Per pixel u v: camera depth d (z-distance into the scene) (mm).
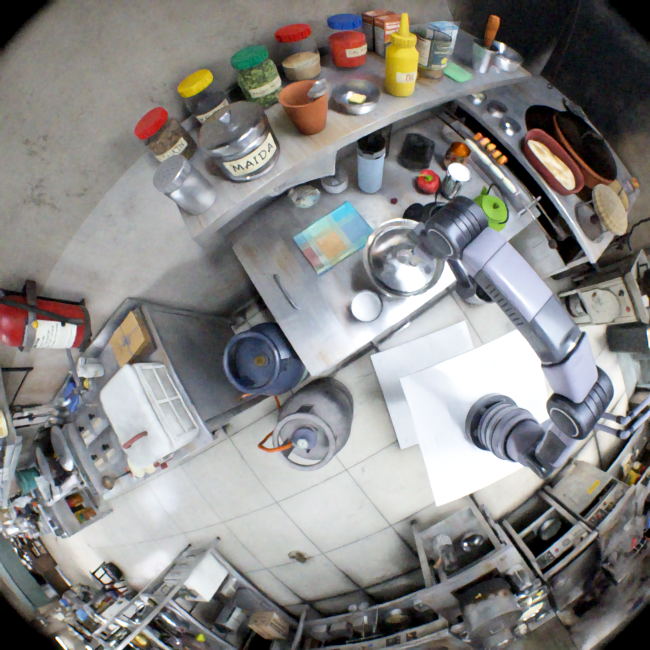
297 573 1525
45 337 431
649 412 281
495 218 700
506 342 784
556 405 230
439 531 1255
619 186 587
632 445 948
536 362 760
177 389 827
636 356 1228
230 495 1646
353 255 828
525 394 758
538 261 961
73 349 760
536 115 672
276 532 1580
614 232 482
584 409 193
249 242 786
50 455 897
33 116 131
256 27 277
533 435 493
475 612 524
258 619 1222
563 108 649
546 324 211
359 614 1147
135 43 173
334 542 1522
